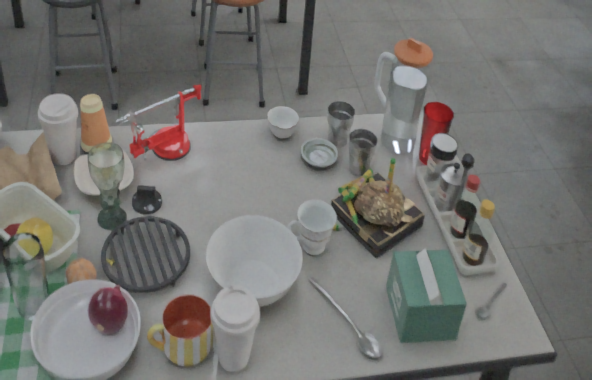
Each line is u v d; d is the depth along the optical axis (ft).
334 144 5.816
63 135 5.161
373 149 5.436
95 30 11.698
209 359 4.240
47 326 4.204
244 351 4.078
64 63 10.933
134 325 4.253
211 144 5.692
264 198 5.296
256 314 4.011
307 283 4.740
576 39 13.046
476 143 10.465
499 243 5.190
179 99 5.432
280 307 4.573
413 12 13.196
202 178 5.390
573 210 9.590
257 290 4.605
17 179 5.104
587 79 12.068
